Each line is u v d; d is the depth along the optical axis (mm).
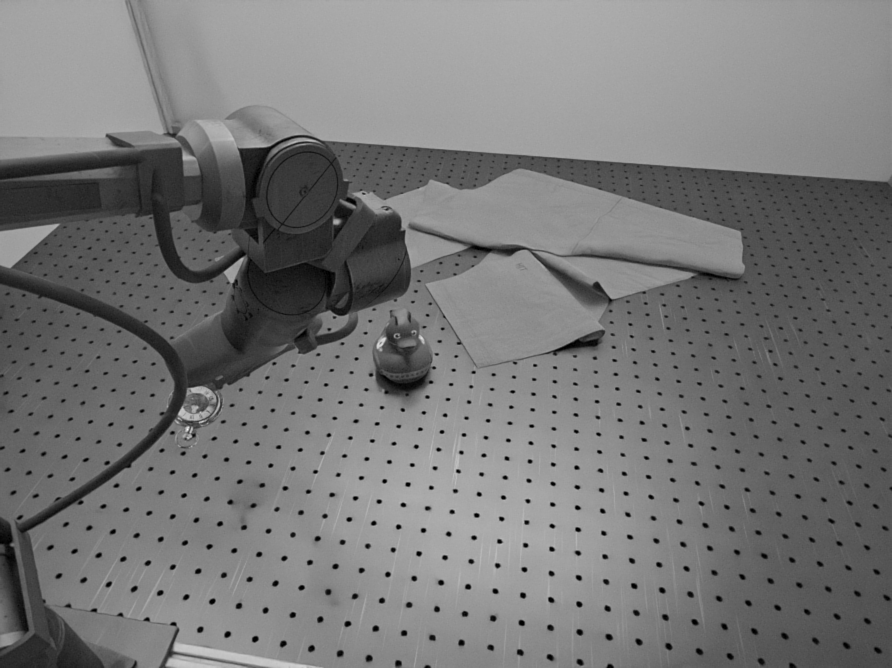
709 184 1137
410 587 567
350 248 378
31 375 766
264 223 329
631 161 1193
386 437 696
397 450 682
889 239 999
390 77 1159
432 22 1083
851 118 1079
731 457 676
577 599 559
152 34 1176
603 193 1103
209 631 537
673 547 597
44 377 763
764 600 559
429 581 571
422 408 728
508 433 700
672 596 561
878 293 894
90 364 781
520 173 1158
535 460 673
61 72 992
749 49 1033
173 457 674
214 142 298
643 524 615
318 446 686
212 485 648
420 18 1082
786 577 575
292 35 1136
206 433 699
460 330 827
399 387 753
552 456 677
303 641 531
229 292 397
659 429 705
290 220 335
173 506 629
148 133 299
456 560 586
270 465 671
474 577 574
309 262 380
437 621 544
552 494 641
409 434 699
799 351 802
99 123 1093
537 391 749
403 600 558
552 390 750
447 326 837
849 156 1122
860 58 1016
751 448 686
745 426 709
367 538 603
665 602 557
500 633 536
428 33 1096
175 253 311
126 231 1010
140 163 273
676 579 573
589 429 705
